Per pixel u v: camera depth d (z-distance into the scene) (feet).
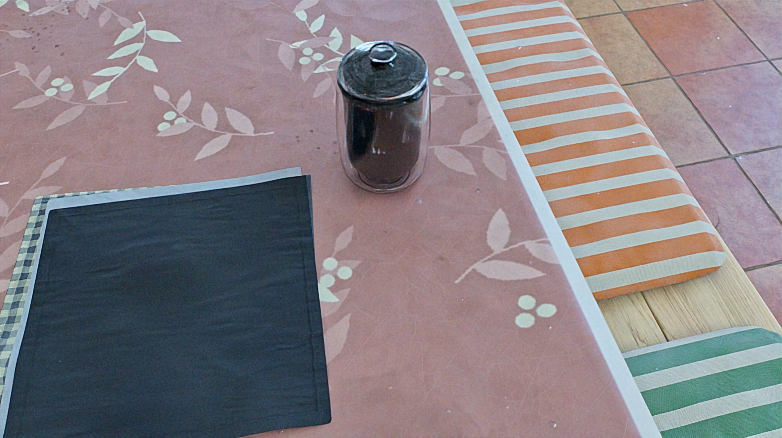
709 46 6.235
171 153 2.071
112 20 2.497
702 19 6.497
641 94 5.817
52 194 1.967
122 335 1.650
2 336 1.666
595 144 3.226
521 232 1.857
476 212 1.911
